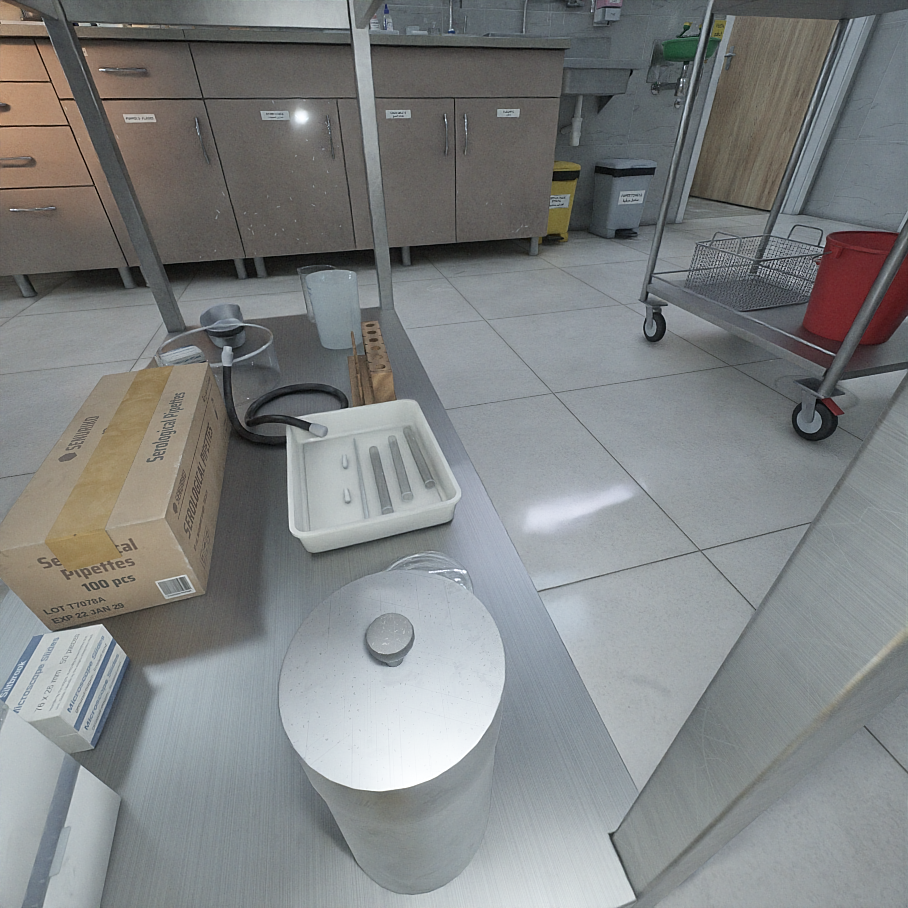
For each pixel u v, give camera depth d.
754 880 0.459
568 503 0.910
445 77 1.966
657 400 1.236
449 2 2.233
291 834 0.335
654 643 0.667
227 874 0.318
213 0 0.849
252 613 0.486
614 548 0.814
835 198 3.286
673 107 2.841
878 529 0.123
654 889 0.290
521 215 2.380
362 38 0.928
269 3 0.871
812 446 1.058
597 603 0.723
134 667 0.439
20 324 1.755
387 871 0.274
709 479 0.966
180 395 0.629
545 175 2.301
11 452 1.071
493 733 0.222
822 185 3.355
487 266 2.372
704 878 0.461
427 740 0.203
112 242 1.977
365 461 0.694
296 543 0.566
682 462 1.014
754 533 0.840
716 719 0.199
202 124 1.839
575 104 2.686
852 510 0.129
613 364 1.419
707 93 2.840
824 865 0.468
